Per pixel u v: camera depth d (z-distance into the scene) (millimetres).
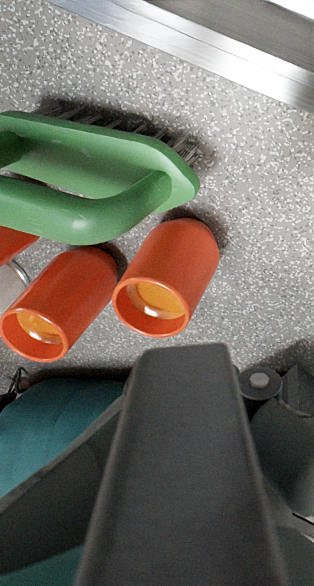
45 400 255
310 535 177
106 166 179
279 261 234
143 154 175
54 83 207
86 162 179
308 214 221
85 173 181
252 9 341
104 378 284
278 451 55
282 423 59
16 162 183
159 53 197
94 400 251
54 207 135
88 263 218
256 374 72
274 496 57
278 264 235
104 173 180
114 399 248
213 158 214
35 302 185
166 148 180
